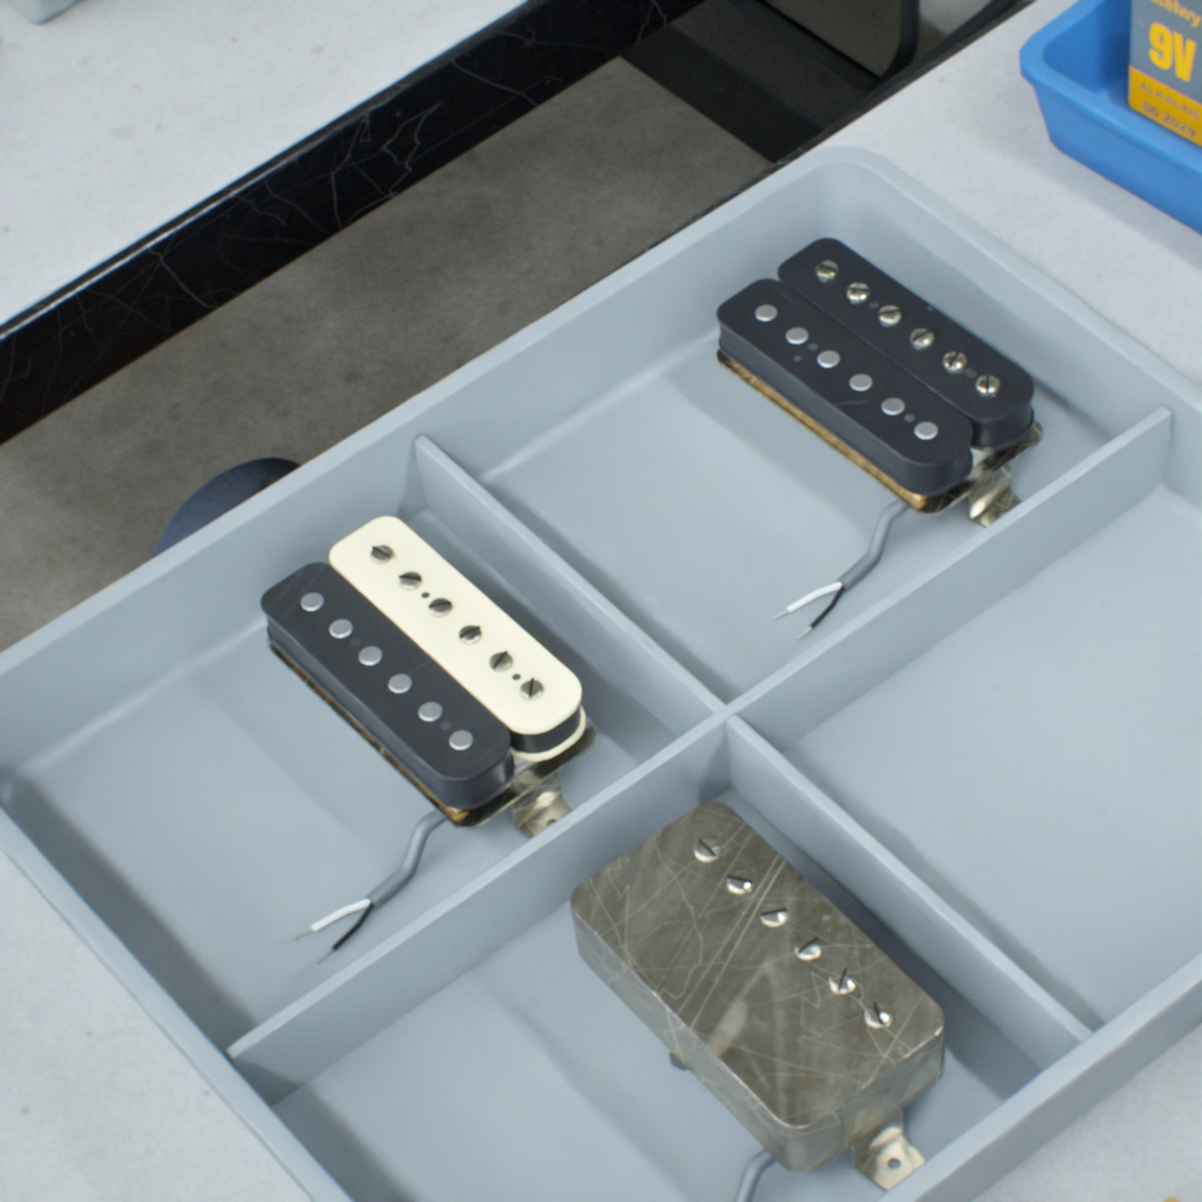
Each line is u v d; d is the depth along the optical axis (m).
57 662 0.726
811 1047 0.643
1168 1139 0.657
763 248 0.798
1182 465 0.749
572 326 0.772
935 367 0.755
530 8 0.889
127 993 0.700
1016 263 0.769
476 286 1.954
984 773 0.712
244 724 0.737
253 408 1.907
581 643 0.740
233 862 0.714
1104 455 0.736
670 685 0.712
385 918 0.701
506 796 0.706
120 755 0.735
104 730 0.739
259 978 0.695
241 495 1.657
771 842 0.705
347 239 1.988
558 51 0.903
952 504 0.747
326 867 0.711
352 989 0.669
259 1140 0.643
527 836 0.711
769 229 0.796
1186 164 0.788
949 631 0.735
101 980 0.703
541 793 0.711
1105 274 0.807
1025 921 0.687
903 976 0.652
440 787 0.699
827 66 1.917
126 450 1.895
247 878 0.711
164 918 0.706
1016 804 0.706
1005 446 0.751
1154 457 0.748
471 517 0.753
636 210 1.982
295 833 0.717
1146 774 0.708
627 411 0.787
